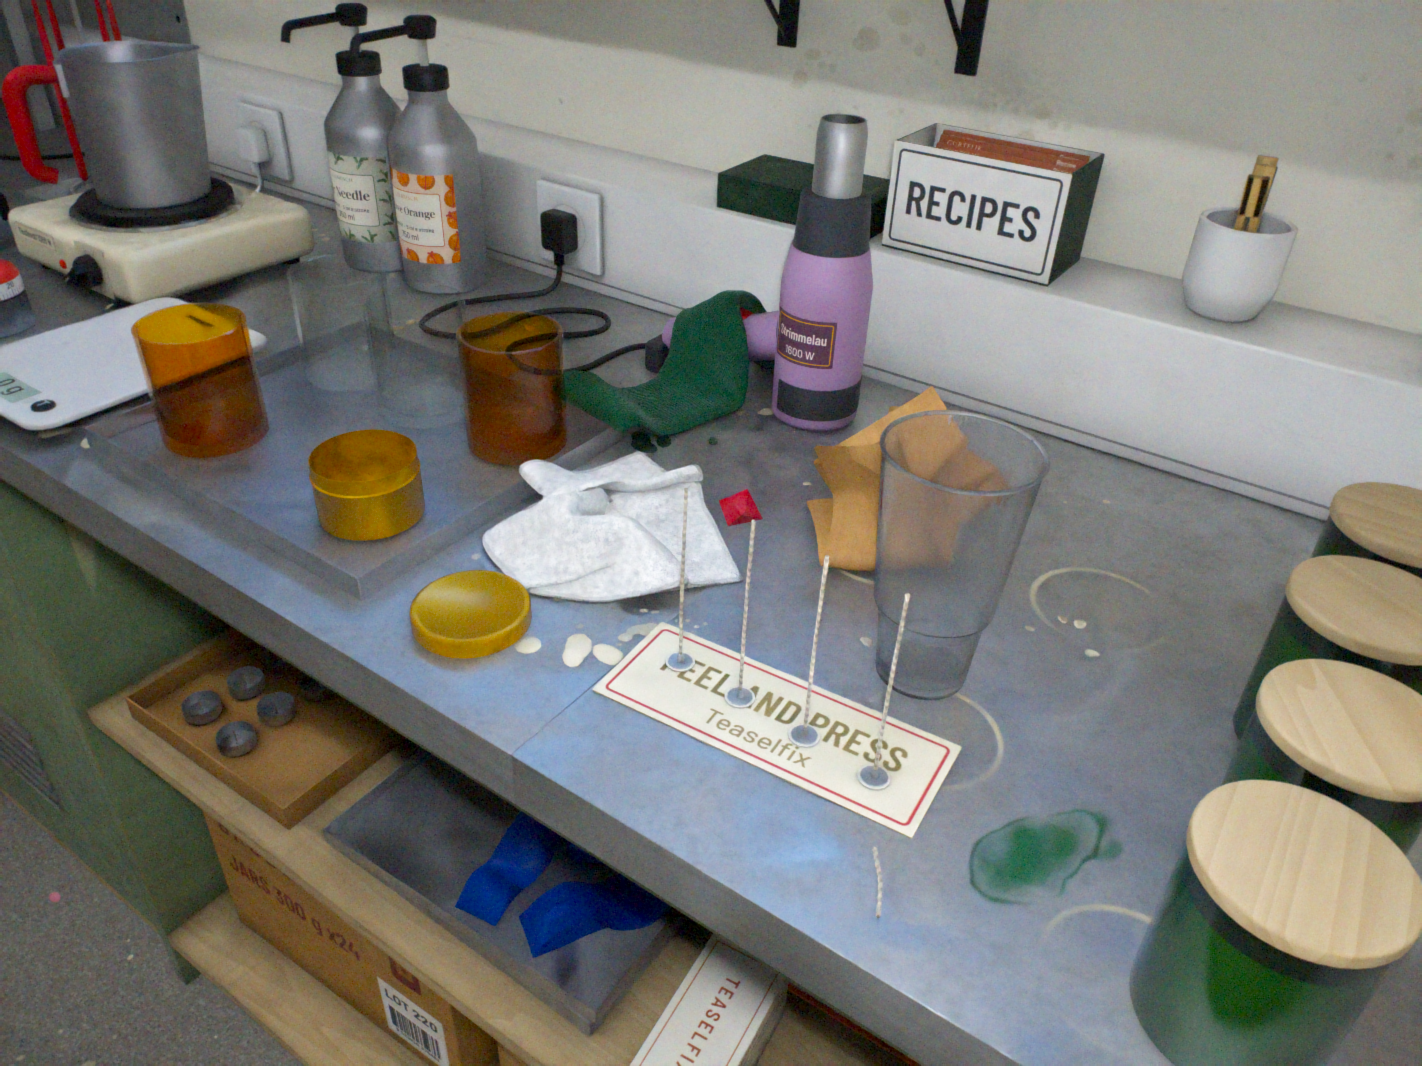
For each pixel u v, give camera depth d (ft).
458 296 3.645
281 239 3.711
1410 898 1.292
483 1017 2.863
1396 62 2.429
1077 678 2.115
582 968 2.921
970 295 2.900
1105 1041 1.485
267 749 3.632
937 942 1.607
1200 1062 1.416
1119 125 2.827
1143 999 1.490
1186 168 2.779
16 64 5.061
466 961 2.999
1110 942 1.617
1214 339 2.583
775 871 1.705
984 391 3.004
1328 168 2.597
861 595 2.318
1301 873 1.318
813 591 2.324
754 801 1.825
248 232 3.599
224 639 3.961
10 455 2.716
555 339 3.378
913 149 2.862
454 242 3.555
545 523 2.315
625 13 3.557
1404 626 1.739
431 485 2.621
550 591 2.278
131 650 3.841
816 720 1.987
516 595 2.216
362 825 3.303
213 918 4.537
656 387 3.023
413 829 3.297
